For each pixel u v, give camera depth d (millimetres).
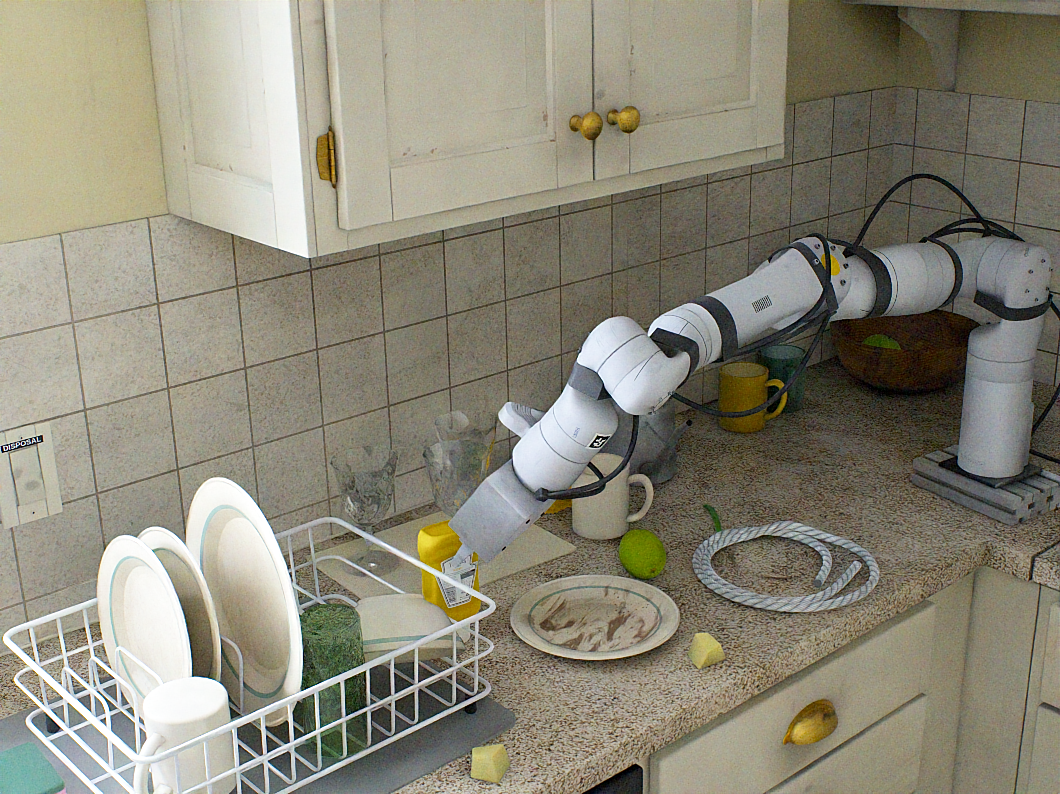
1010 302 1863
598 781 1449
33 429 1601
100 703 1541
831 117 2433
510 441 2116
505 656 1627
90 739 1475
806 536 1880
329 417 1882
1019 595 1902
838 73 2429
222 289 1725
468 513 1524
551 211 2054
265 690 1439
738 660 1607
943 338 2527
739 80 1778
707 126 1753
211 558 1504
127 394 1675
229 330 1746
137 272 1644
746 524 1946
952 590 1921
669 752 1549
